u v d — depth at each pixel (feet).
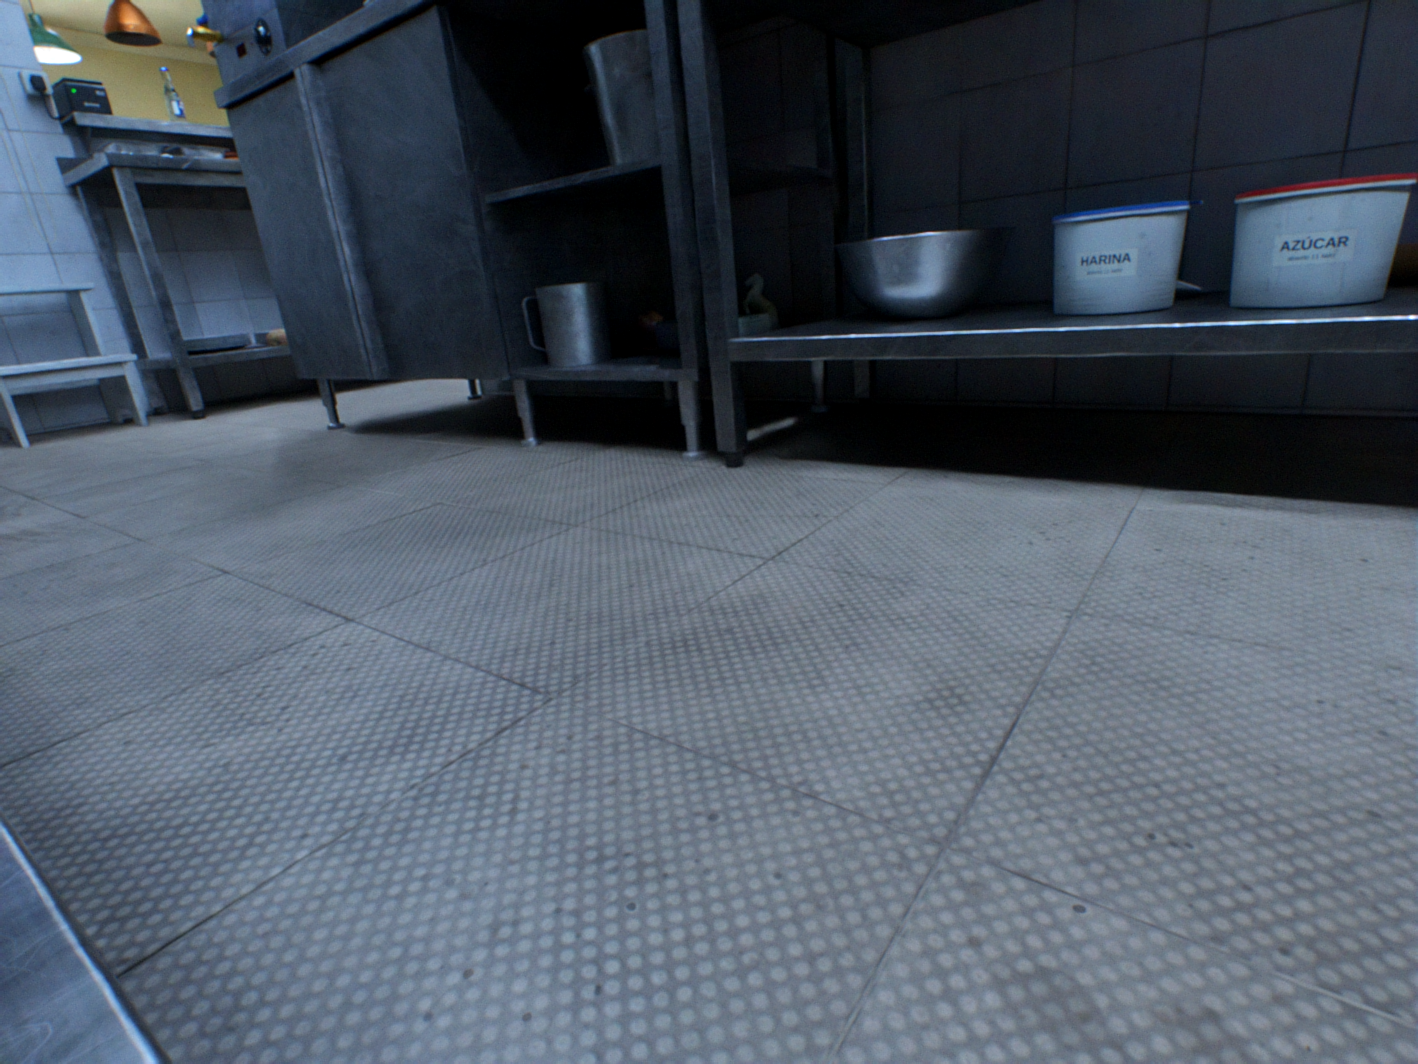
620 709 1.894
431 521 3.711
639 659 2.139
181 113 9.159
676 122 3.800
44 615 2.921
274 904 1.365
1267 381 4.191
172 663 2.394
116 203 8.986
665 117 3.807
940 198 4.925
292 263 6.292
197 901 1.389
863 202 5.024
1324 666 1.796
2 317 8.407
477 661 2.217
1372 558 2.343
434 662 2.235
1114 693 1.767
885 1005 1.074
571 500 3.852
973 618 2.195
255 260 10.404
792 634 2.202
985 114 4.616
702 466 4.307
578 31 5.104
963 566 2.573
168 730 1.994
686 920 1.248
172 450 6.670
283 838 1.536
